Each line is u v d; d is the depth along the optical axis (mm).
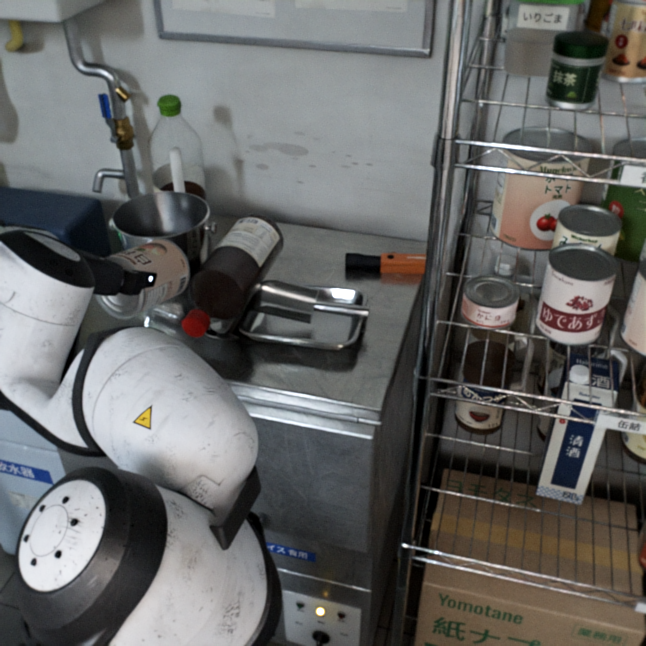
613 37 939
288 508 1285
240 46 1422
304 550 1401
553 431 1255
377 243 1521
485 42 1264
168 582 443
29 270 733
